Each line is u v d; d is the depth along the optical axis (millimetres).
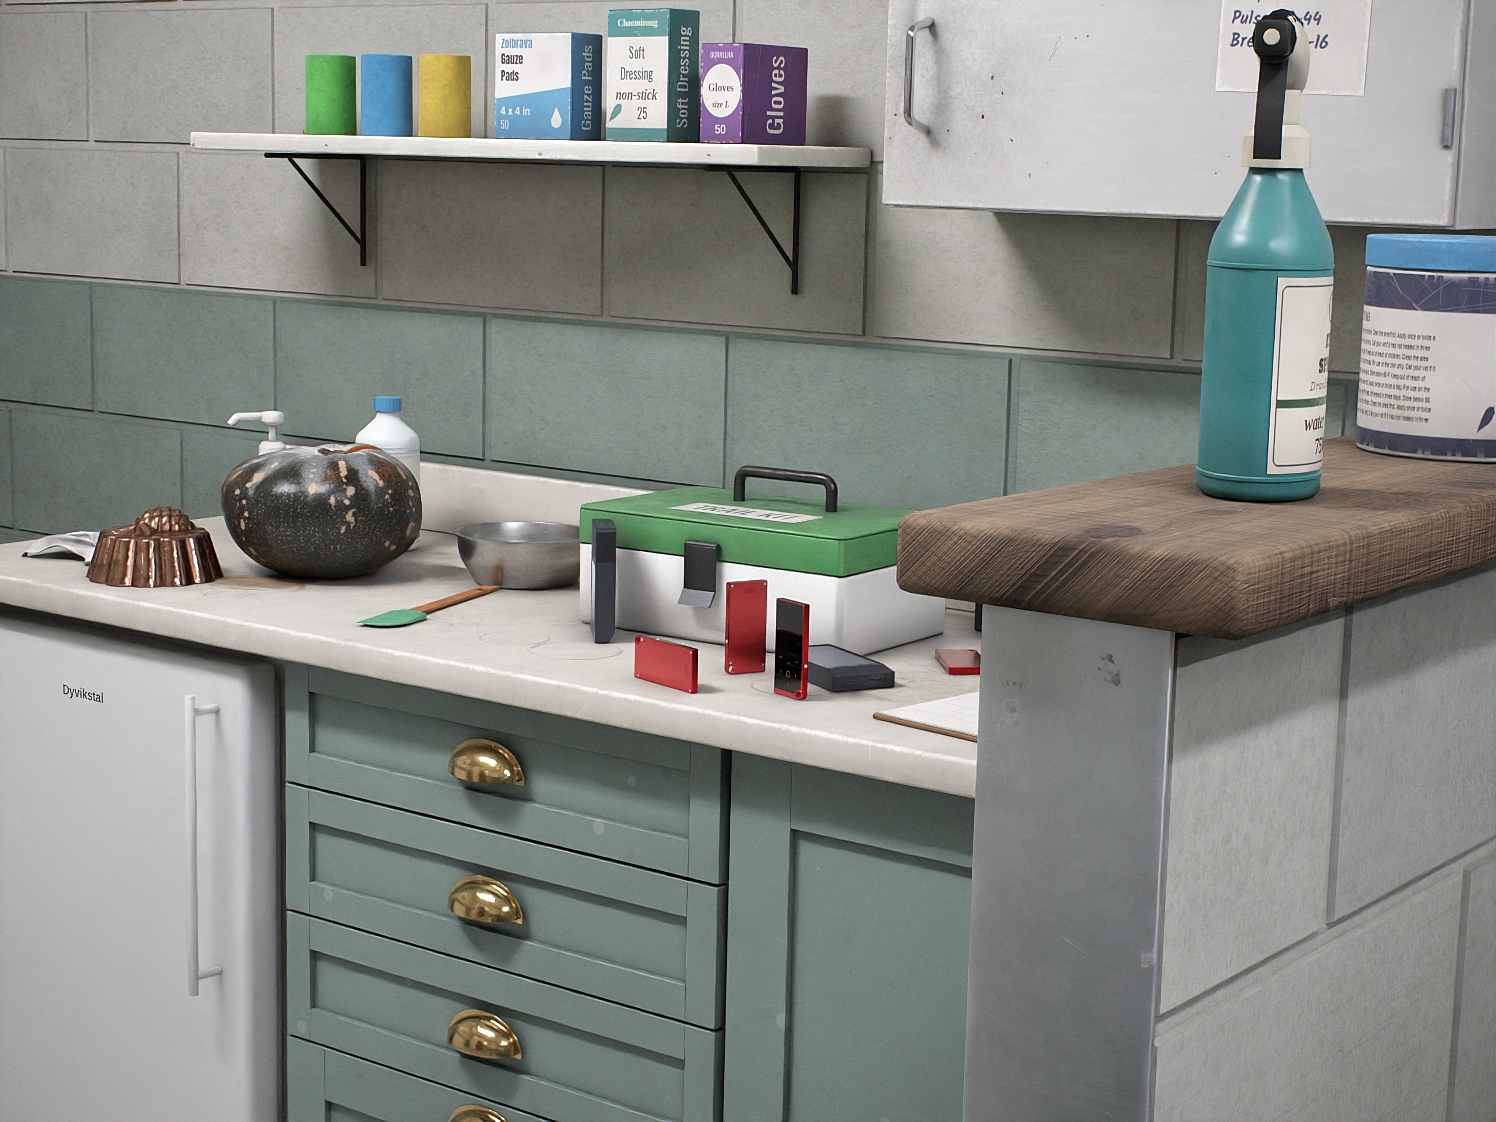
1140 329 2708
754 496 2810
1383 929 1429
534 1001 2554
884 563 2596
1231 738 1241
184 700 2737
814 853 2327
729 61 2770
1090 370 2751
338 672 2673
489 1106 2610
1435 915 1492
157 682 2829
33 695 2969
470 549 2924
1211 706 1219
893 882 2276
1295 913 1329
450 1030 2607
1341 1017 1395
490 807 2560
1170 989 1219
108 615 2829
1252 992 1298
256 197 3516
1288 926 1323
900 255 2883
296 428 3521
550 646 2601
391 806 2658
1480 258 1487
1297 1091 1358
